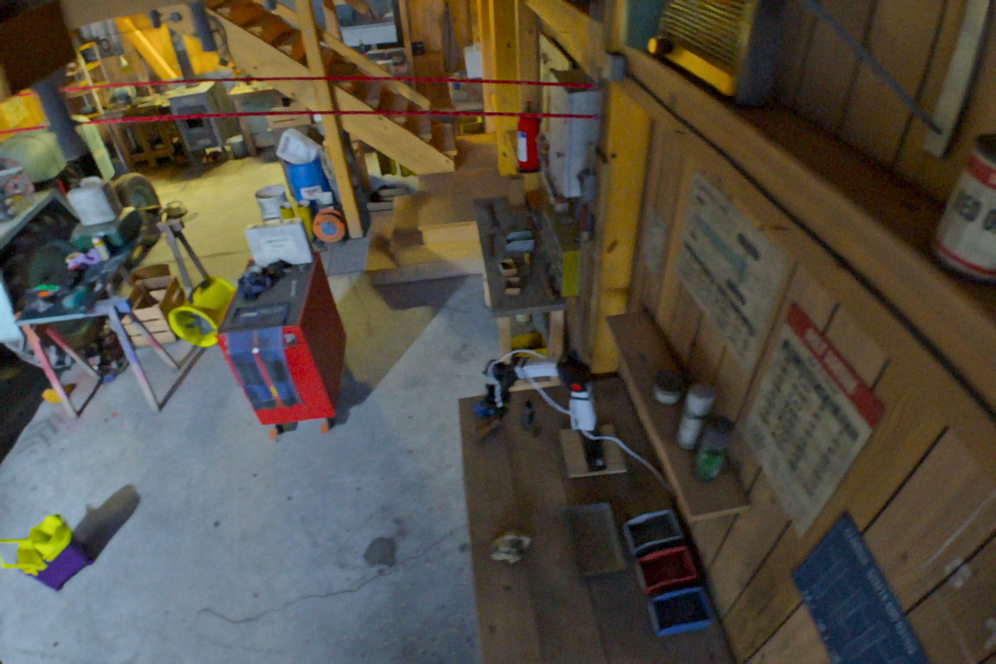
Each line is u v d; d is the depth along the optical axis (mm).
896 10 661
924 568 731
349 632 2323
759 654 1291
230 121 7029
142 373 3254
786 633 1155
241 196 5911
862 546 877
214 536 2704
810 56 870
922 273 558
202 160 6888
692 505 1293
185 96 6143
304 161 5171
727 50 970
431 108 7525
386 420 3292
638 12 1266
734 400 1330
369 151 6725
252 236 2981
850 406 889
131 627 2310
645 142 1680
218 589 2478
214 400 3476
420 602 2427
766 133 852
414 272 4387
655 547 1689
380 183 5961
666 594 1530
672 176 1547
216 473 3020
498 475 1962
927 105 647
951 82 590
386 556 2610
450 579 2509
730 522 1417
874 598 844
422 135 4667
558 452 2029
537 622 1556
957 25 566
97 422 3344
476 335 3876
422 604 2419
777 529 1175
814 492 1016
